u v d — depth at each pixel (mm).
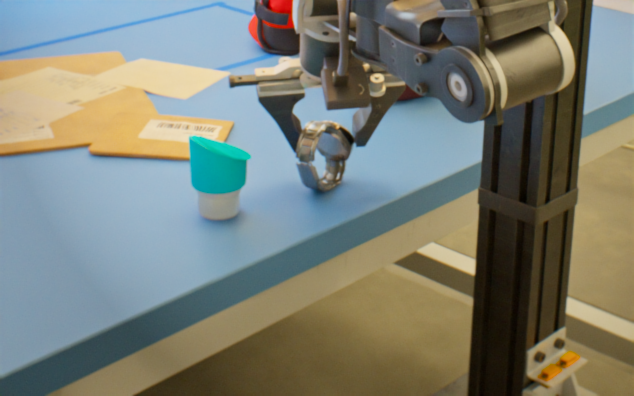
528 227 1004
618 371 2118
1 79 1366
